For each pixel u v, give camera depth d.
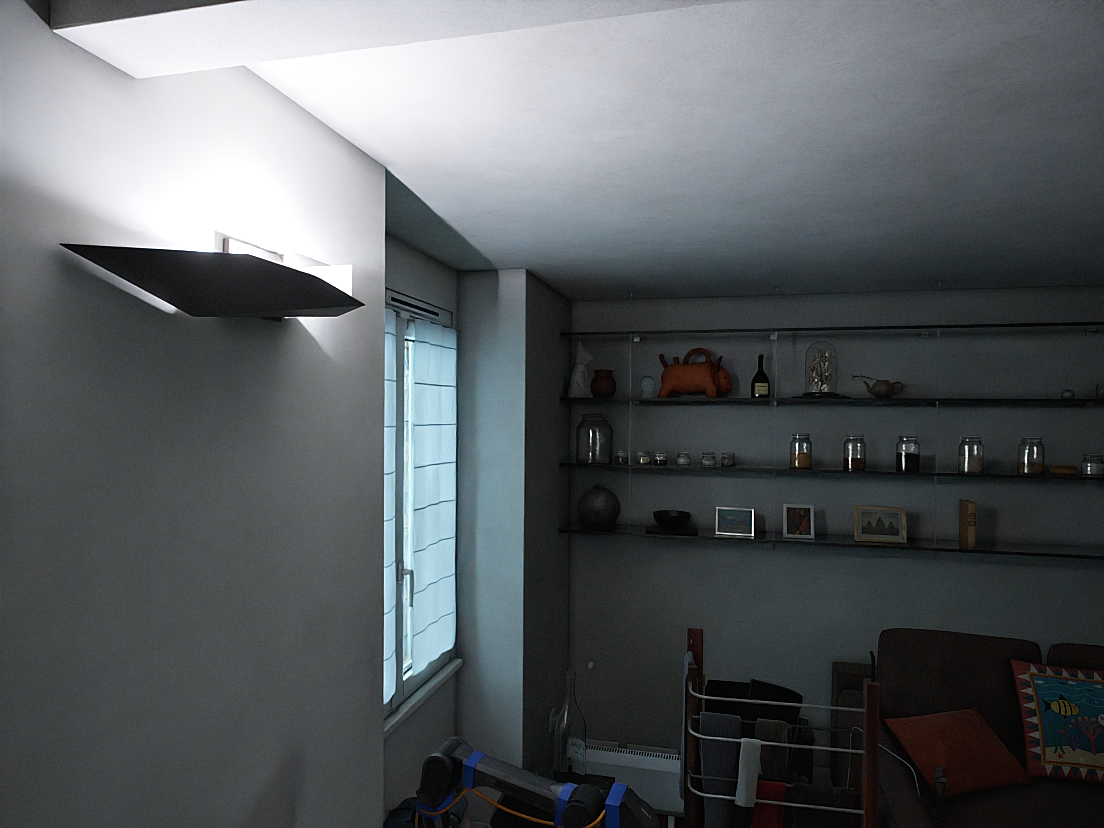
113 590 0.942
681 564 3.554
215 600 1.131
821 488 3.388
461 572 2.931
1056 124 1.397
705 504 3.521
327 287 1.014
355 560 1.558
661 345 3.562
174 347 1.041
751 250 2.492
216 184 1.122
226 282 0.959
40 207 0.836
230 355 1.159
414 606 2.435
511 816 2.586
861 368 3.337
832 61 1.155
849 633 3.368
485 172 1.703
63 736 0.873
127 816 0.969
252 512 1.217
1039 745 2.706
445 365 2.666
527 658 2.931
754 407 3.457
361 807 1.597
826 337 3.372
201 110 1.089
